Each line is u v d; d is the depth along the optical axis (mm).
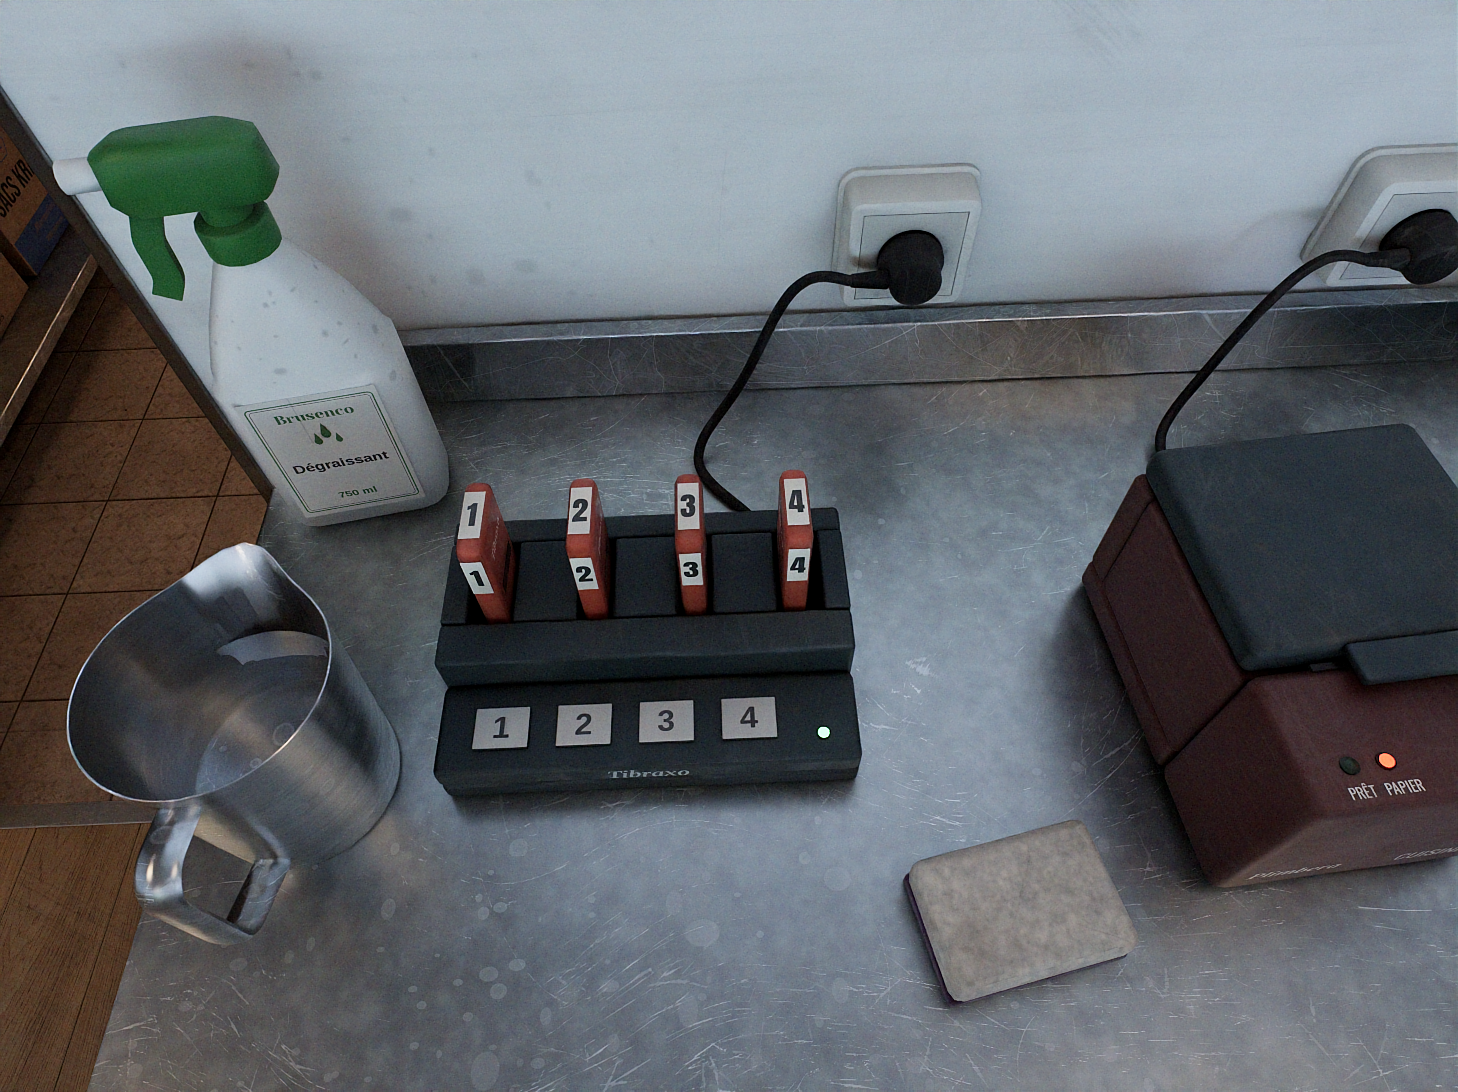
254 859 478
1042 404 681
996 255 626
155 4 478
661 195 579
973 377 692
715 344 655
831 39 504
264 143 443
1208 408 675
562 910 485
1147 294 659
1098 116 547
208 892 495
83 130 531
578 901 488
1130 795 514
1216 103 543
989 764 526
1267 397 680
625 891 490
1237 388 686
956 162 568
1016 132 553
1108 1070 439
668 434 672
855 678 558
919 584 595
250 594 487
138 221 456
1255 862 440
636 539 548
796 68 517
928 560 605
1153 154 568
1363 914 476
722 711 507
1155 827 503
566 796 520
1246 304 650
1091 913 449
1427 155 567
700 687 518
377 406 547
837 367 678
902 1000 458
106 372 2004
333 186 566
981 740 534
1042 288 651
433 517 634
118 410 1939
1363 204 575
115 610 1658
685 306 653
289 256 487
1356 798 388
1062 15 498
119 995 467
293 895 493
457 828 511
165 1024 459
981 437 664
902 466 651
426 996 463
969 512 627
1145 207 599
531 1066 445
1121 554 529
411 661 571
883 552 610
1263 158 573
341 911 488
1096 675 556
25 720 1540
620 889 491
